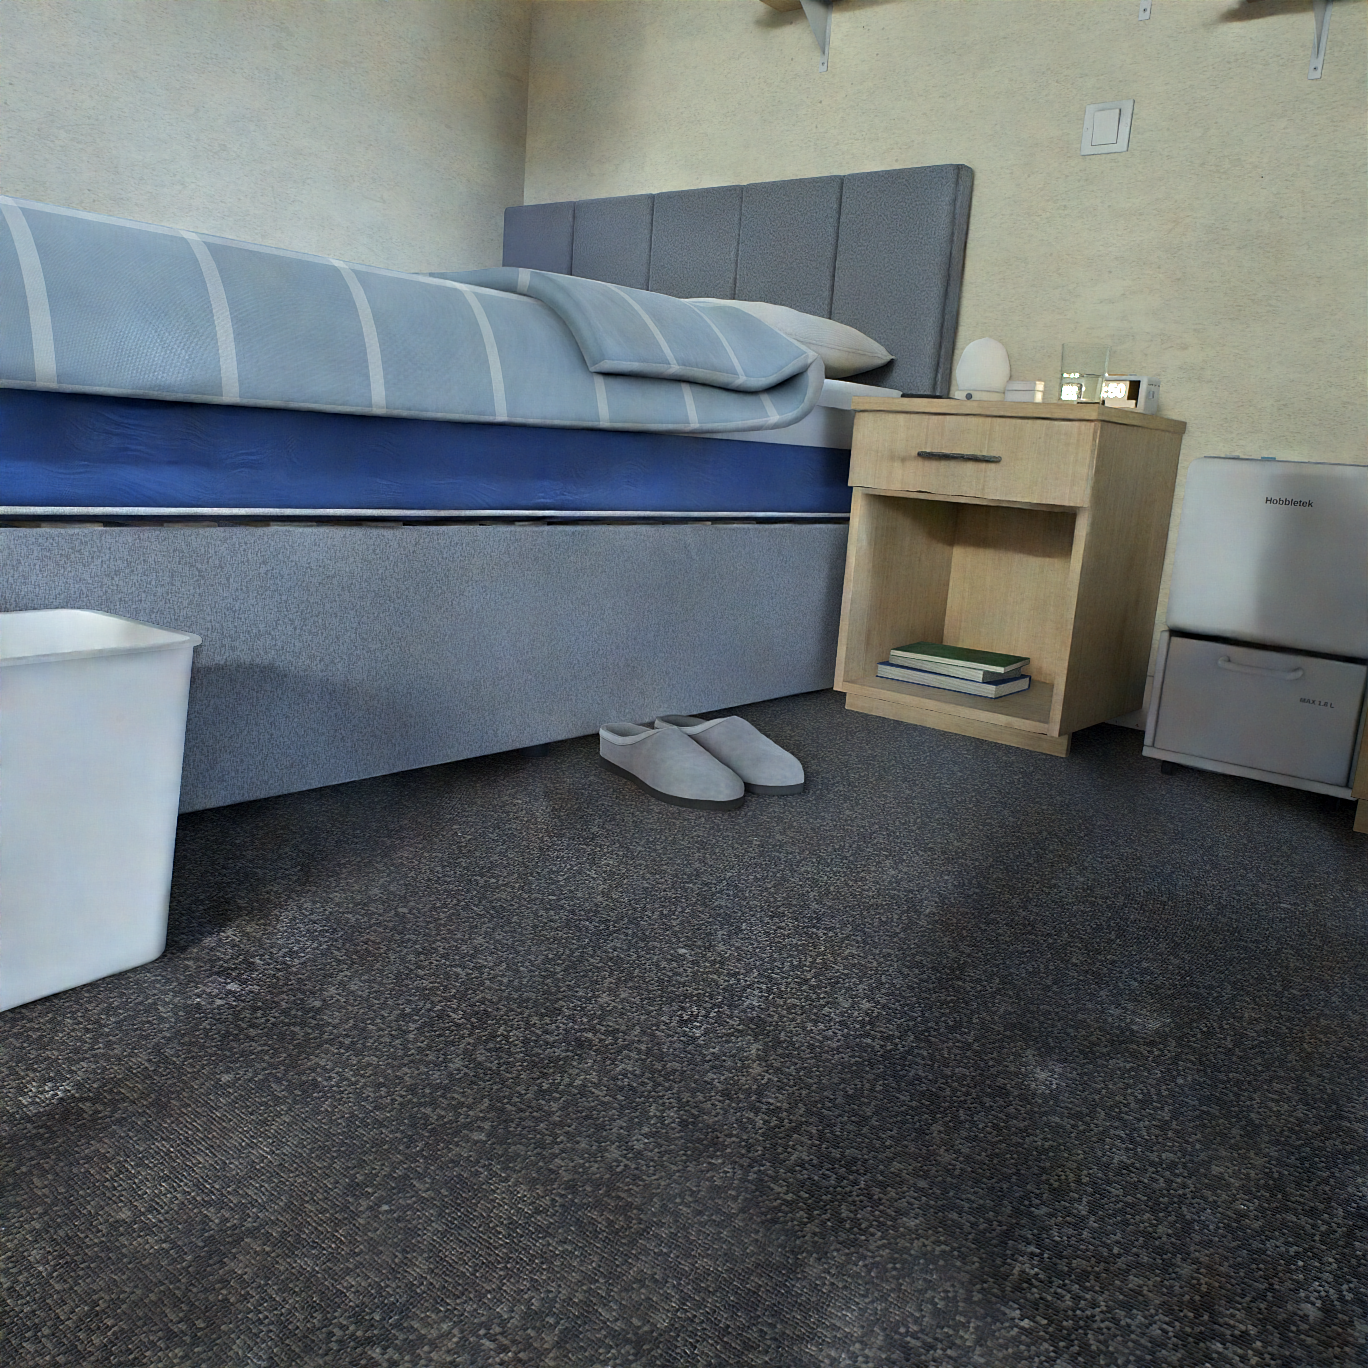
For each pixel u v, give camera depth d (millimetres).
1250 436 2040
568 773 1639
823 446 2087
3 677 832
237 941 1042
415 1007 947
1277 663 1727
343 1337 600
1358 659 1814
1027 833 1519
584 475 1664
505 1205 712
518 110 3004
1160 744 1844
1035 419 1864
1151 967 1129
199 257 1160
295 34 2525
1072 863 1414
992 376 2162
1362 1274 706
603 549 1683
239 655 1282
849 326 2404
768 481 1994
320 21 2562
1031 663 2295
